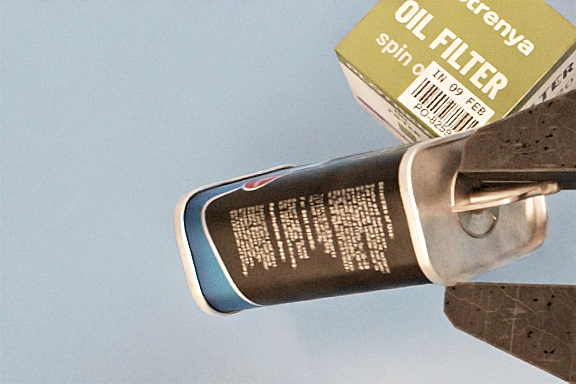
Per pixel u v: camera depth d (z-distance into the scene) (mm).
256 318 679
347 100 697
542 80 620
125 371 675
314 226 499
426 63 618
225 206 521
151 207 689
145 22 706
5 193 692
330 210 494
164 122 696
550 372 465
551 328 467
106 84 700
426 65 618
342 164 500
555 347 466
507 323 475
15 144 696
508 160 487
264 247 514
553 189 487
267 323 678
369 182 484
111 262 685
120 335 678
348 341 676
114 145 695
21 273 684
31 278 684
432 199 488
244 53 702
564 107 482
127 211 689
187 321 679
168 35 704
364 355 675
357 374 673
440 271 487
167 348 677
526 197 493
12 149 695
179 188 690
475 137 495
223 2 707
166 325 679
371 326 677
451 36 620
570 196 686
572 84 672
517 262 681
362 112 696
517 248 524
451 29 620
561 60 622
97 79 701
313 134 694
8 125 698
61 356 677
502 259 510
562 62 626
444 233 491
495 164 489
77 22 706
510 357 673
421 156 486
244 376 674
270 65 701
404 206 476
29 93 700
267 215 510
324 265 501
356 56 619
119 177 692
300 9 705
